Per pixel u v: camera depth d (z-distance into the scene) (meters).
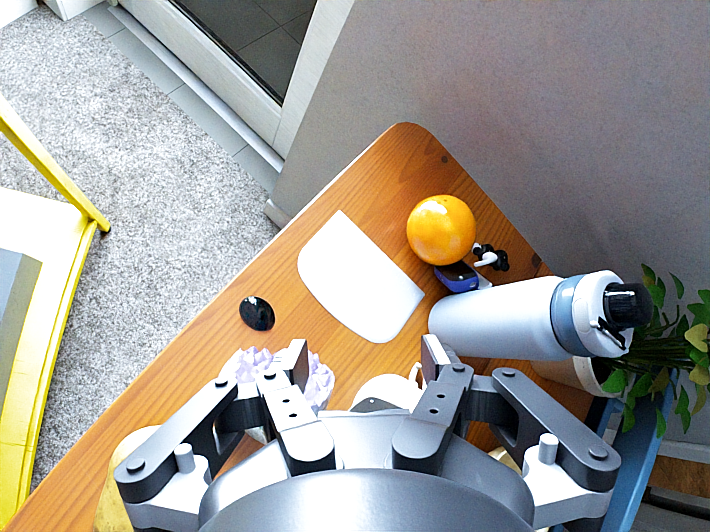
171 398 0.295
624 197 0.370
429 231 0.354
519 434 0.109
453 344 0.359
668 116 0.280
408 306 0.399
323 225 0.378
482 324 0.311
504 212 0.510
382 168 0.420
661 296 0.310
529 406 0.105
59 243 0.749
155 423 0.287
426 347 0.163
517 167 0.438
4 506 0.610
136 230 0.953
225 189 1.071
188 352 0.307
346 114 0.563
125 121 0.983
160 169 1.004
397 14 0.379
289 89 0.874
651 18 0.233
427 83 0.428
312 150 0.703
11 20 0.869
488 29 0.332
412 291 0.405
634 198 0.362
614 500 0.351
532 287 0.272
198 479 0.091
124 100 0.990
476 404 0.128
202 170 1.052
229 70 0.951
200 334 0.314
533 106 0.364
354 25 0.425
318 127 0.634
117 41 1.004
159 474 0.086
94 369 0.857
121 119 0.979
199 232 1.020
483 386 0.129
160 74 1.045
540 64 0.326
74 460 0.257
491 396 0.125
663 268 0.397
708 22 0.204
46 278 0.728
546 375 0.443
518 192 0.466
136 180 0.972
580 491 0.078
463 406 0.113
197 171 1.046
